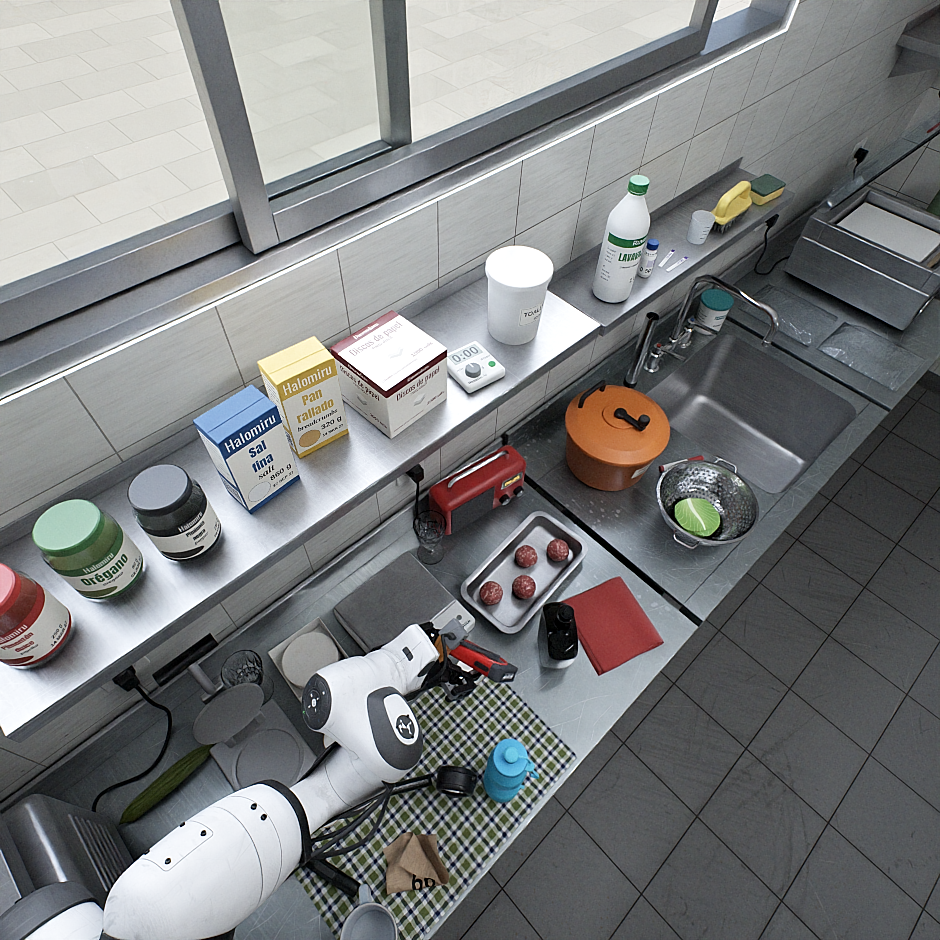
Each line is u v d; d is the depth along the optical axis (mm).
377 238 976
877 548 2691
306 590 1436
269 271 881
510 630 1431
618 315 1370
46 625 723
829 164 2324
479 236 1148
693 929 1883
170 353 841
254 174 790
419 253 1063
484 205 1106
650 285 1437
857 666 2379
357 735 829
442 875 1168
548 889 1927
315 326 996
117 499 891
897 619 2500
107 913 565
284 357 847
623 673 1422
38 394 751
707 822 2050
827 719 2259
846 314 2211
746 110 1594
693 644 2405
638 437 1600
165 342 826
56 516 729
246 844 621
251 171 785
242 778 1242
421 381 941
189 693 1350
